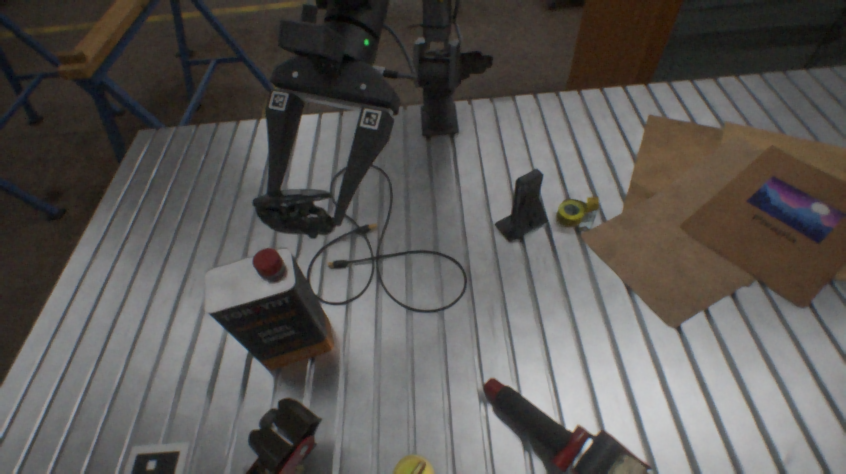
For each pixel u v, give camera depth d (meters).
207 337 0.689
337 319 0.687
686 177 0.794
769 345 0.605
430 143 0.931
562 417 0.575
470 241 0.755
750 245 0.695
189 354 0.681
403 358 0.640
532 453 0.551
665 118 0.894
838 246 0.684
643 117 0.903
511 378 0.609
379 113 0.417
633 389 0.586
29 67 2.874
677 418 0.567
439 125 0.914
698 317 0.638
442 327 0.677
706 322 0.633
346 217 0.812
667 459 0.534
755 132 0.847
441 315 0.689
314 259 0.758
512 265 0.718
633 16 1.267
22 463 0.603
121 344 0.694
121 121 2.421
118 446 0.601
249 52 2.743
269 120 0.443
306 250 0.774
